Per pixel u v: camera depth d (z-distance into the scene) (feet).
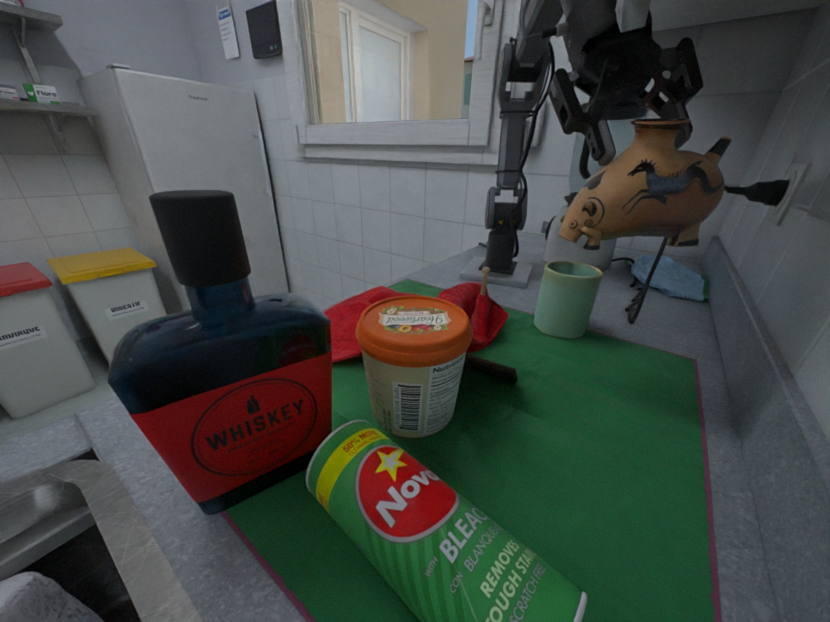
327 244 6.192
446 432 1.084
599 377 1.380
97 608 1.106
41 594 0.806
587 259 2.551
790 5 2.148
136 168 5.149
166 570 0.708
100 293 5.210
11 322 4.556
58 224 5.706
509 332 1.717
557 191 3.521
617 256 3.146
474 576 0.533
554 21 1.624
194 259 0.601
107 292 5.273
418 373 0.907
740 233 2.155
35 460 0.950
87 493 0.860
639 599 0.685
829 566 0.589
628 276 2.610
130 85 4.489
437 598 0.537
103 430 1.057
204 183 5.534
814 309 0.998
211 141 5.443
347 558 0.740
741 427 1.105
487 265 2.512
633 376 1.395
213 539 0.771
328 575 0.710
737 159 2.651
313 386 0.838
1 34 4.739
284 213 6.662
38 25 4.711
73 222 5.845
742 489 0.927
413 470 0.711
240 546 0.759
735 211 2.525
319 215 6.027
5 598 0.756
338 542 0.770
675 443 1.069
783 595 0.671
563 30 1.122
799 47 2.284
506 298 2.136
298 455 0.897
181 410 0.663
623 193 0.979
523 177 2.189
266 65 5.489
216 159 5.576
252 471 0.825
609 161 1.059
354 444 0.761
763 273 1.510
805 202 1.329
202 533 0.783
